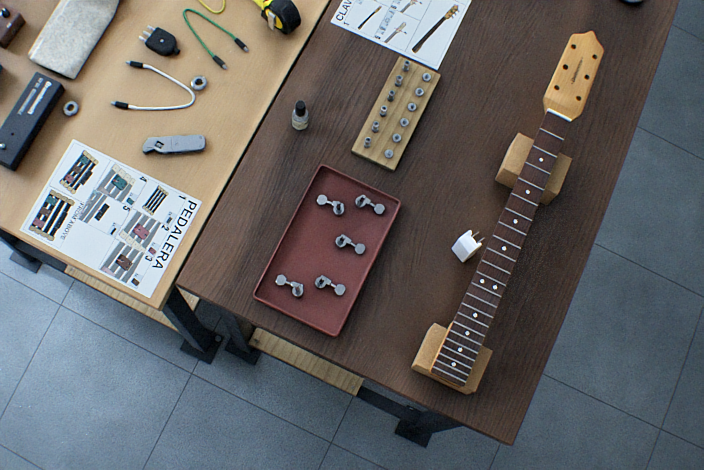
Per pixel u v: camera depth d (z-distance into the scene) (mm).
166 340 2141
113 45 1438
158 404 2093
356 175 1394
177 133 1397
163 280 1326
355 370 1304
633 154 2366
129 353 2125
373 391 1968
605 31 1504
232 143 1398
